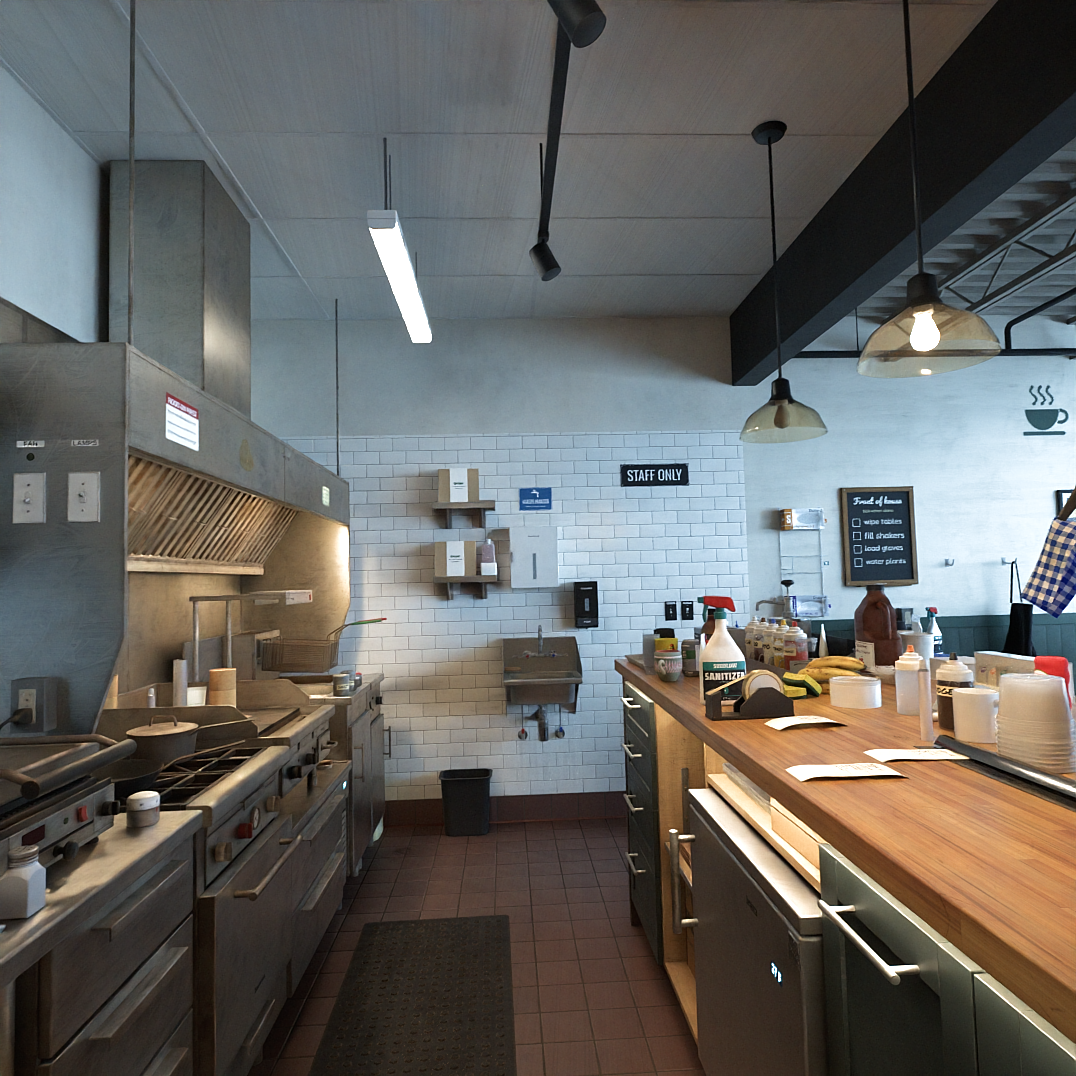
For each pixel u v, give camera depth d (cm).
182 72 226.3
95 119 247.7
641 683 244.8
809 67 231.3
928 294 167.4
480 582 434.1
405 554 433.1
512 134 261.3
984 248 357.1
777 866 134.2
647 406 445.8
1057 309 447.8
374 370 438.8
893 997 94.3
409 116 250.4
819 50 223.9
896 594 446.5
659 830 246.4
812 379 451.9
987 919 70.7
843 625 442.7
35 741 140.1
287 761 224.2
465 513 436.3
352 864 316.8
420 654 430.1
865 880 100.2
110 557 166.5
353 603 429.9
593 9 143.8
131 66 183.0
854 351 421.3
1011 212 321.7
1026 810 102.0
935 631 432.9
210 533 316.1
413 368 440.0
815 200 314.1
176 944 153.1
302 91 236.4
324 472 355.2
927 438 453.3
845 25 213.9
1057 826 95.4
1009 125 201.9
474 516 436.5
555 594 436.1
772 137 263.6
